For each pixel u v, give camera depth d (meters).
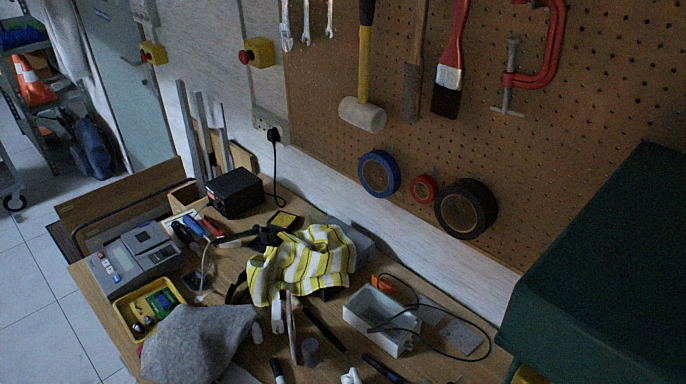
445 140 0.863
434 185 0.891
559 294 0.326
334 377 0.893
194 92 1.560
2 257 2.361
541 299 0.323
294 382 0.884
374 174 1.070
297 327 0.993
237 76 1.380
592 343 0.300
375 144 1.020
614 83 0.599
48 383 1.767
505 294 0.945
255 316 0.928
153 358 0.864
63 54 2.479
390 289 1.078
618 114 0.613
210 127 1.706
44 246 2.432
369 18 0.813
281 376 0.878
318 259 1.053
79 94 2.925
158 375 0.857
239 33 1.238
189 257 1.176
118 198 1.858
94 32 2.286
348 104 0.932
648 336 0.295
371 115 0.893
